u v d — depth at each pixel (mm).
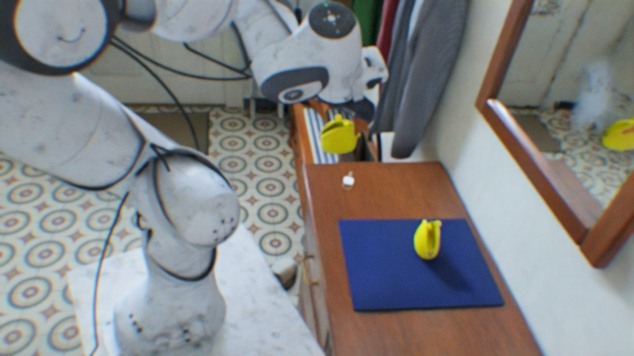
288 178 2523
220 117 2905
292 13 742
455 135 1303
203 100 2975
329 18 660
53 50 350
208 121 2856
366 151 1779
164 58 2755
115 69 2763
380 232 1124
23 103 413
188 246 607
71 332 1729
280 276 1928
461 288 1019
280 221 2271
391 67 1376
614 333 755
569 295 858
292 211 2332
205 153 2608
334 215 1159
